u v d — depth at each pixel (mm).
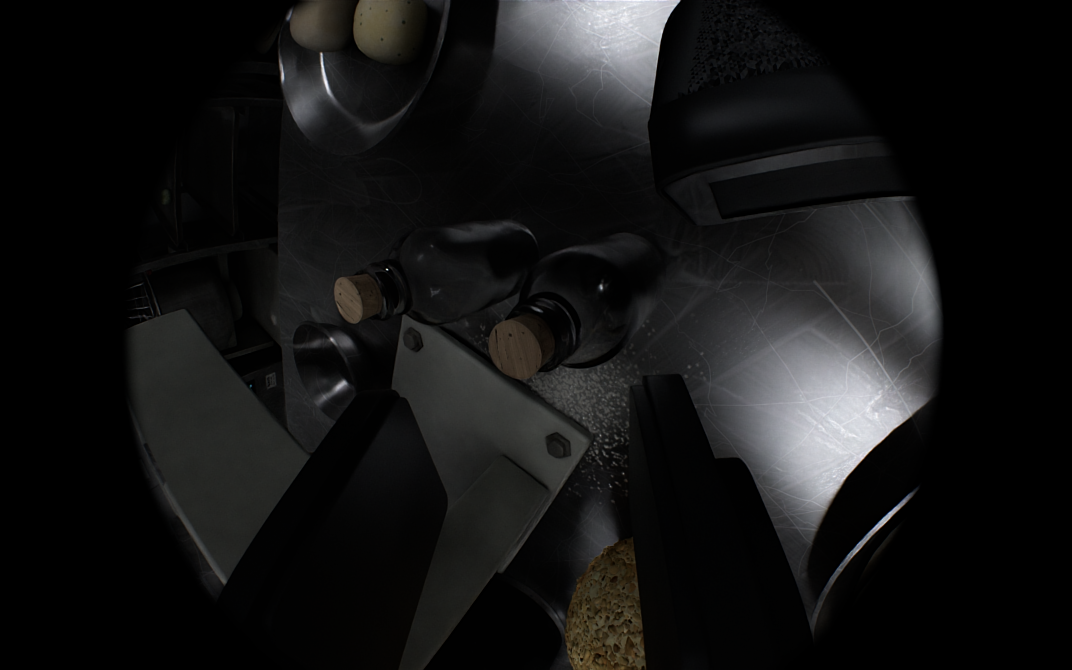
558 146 162
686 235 149
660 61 79
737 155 62
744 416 162
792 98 55
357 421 51
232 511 130
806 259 130
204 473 136
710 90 62
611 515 222
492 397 225
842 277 125
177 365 170
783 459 158
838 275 125
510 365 88
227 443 151
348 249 261
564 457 210
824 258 126
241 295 1668
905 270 112
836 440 144
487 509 200
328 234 267
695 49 67
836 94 51
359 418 52
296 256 300
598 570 180
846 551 154
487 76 166
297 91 211
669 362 171
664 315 165
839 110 51
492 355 90
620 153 151
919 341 115
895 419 128
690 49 68
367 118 209
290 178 270
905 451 128
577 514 236
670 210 149
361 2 147
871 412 133
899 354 121
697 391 169
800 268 132
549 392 212
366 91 203
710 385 165
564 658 313
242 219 1477
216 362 183
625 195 156
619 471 207
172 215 951
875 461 137
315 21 164
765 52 58
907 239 108
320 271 288
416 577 57
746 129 60
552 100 156
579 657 162
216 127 987
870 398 132
